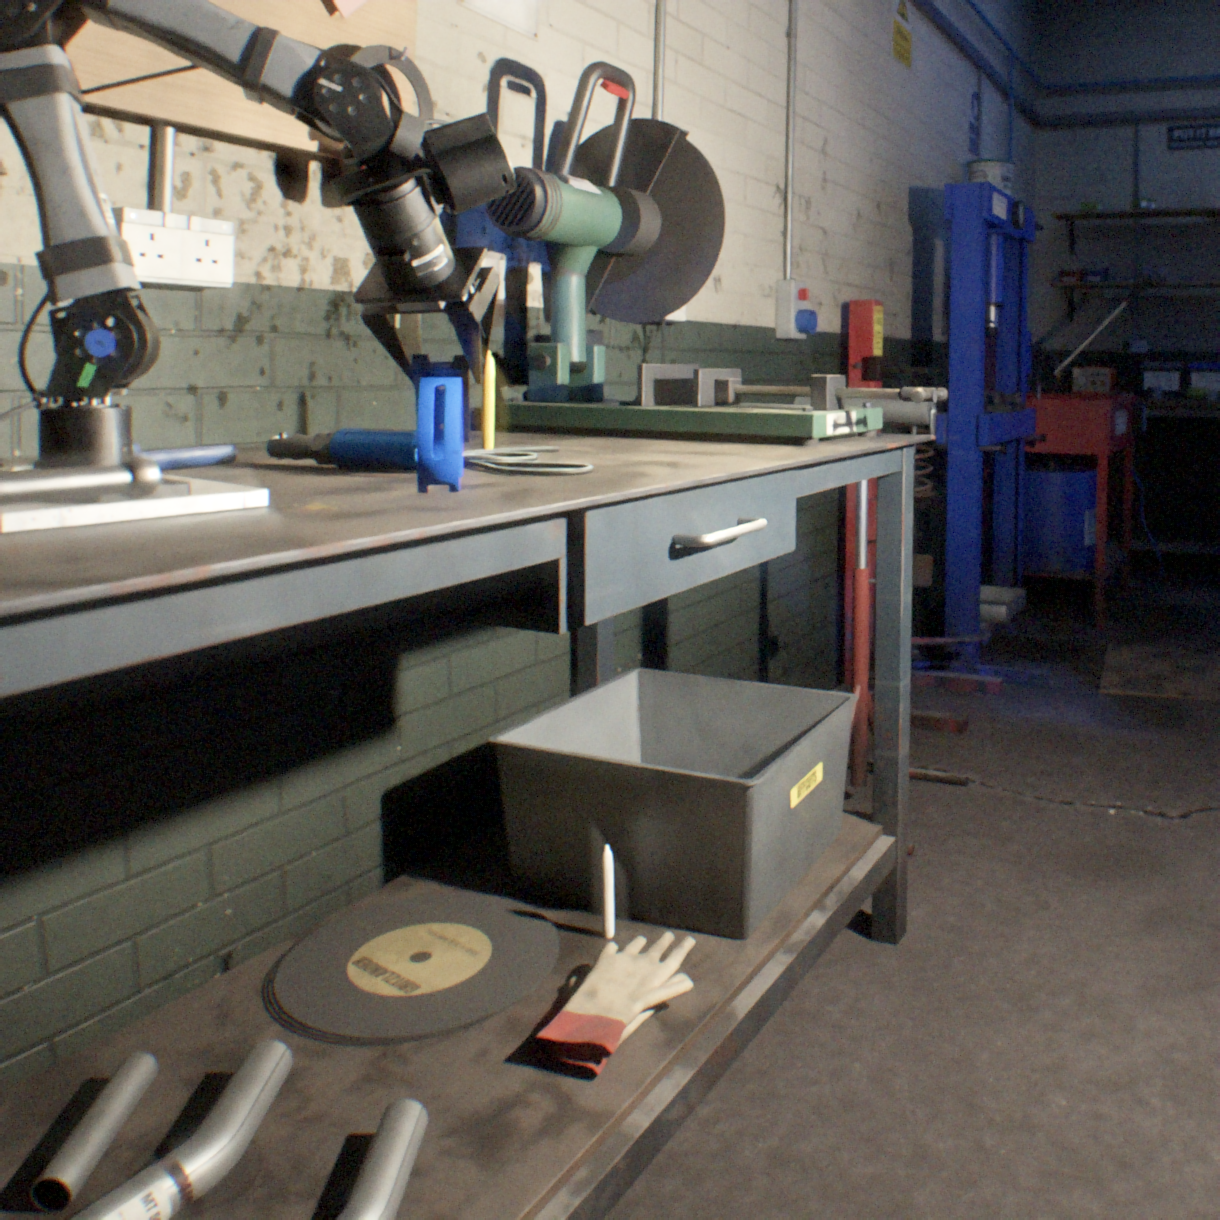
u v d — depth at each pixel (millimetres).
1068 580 5049
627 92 1770
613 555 999
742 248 2660
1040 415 4159
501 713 1837
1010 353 4043
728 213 2589
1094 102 5656
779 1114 1359
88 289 746
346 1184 927
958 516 3428
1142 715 3069
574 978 1283
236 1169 929
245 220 1347
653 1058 1155
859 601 2384
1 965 1037
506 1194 933
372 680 1561
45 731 1100
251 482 968
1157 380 5300
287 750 1413
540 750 1484
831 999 1635
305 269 1441
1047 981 1695
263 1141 972
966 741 2839
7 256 1063
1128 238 5600
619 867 1469
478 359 954
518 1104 1063
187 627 600
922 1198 1212
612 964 1273
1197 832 2273
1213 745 2819
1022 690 3304
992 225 3921
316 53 821
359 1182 887
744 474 1195
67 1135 943
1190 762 2694
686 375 1776
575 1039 1127
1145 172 5571
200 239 1239
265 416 1384
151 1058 1037
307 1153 962
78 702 1137
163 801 1234
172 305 1252
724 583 2601
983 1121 1354
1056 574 4187
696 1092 1164
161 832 1230
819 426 1560
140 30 774
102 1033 1140
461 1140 1002
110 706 1174
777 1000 1365
